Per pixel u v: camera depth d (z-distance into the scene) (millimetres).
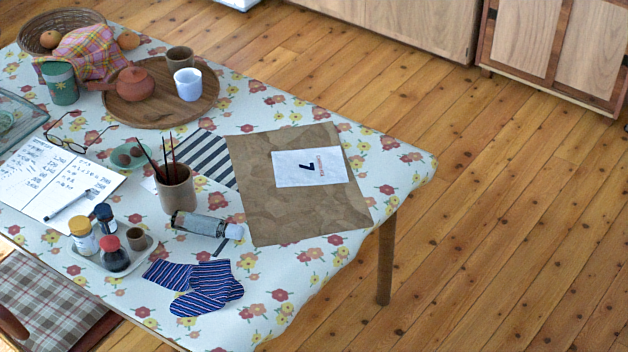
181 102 2200
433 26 3242
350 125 2138
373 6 3352
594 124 3126
